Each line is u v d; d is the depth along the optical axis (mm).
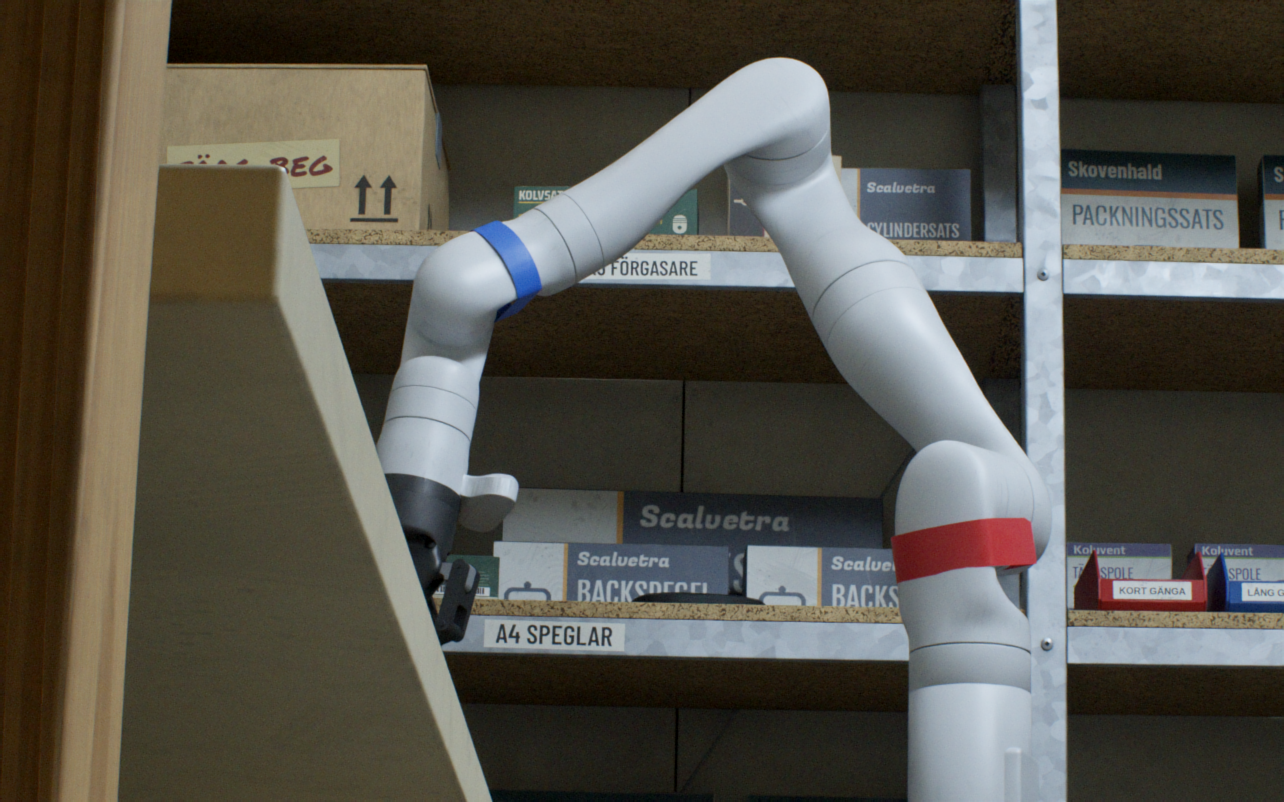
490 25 3510
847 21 3477
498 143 3679
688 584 3343
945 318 3344
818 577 3339
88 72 451
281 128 3273
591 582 3342
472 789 1110
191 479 679
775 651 3045
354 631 821
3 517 434
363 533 725
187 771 1035
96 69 452
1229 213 3545
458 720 1035
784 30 3505
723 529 3457
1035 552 2482
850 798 3370
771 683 3341
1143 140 3678
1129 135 3680
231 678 885
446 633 2493
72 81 451
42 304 442
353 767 1018
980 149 3645
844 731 3494
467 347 2645
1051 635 3047
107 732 458
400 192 3251
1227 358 3454
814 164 2725
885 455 3578
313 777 1038
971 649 2411
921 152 3675
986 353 3457
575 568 3345
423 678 893
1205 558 3382
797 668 3265
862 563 3345
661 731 3495
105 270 450
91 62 452
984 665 2408
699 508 3462
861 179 3430
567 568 3345
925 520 2453
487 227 2630
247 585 774
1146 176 3554
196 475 676
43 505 434
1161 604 3097
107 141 450
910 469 2479
